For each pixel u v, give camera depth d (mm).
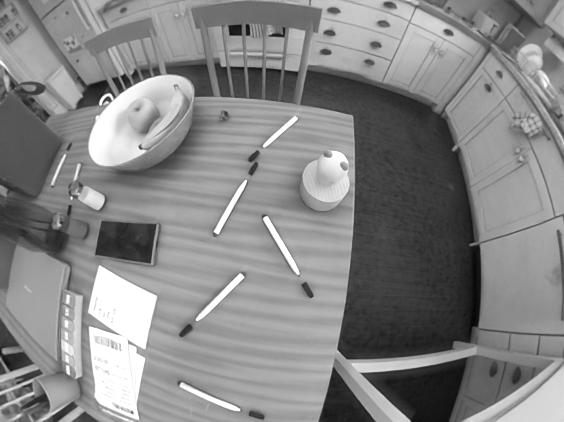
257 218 321
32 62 759
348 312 944
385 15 848
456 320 887
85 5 639
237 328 266
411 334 885
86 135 396
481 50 704
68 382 177
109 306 261
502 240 745
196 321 267
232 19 433
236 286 287
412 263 1022
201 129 382
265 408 222
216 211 324
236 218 321
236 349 255
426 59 1036
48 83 1020
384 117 1392
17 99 190
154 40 479
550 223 407
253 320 271
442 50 897
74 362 199
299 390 234
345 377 583
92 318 254
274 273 294
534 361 251
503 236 751
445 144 1341
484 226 922
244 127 382
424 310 927
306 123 387
